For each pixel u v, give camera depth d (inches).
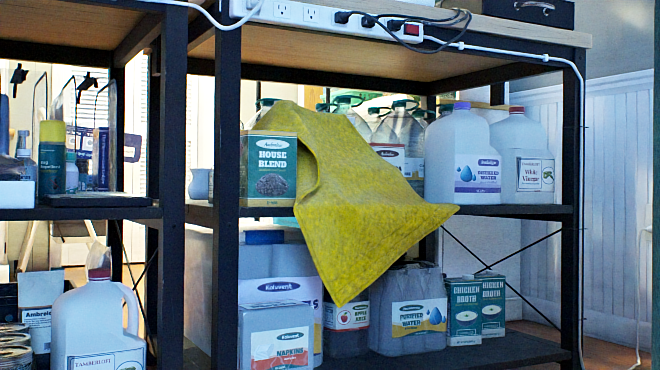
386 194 56.25
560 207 63.00
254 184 48.71
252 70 74.46
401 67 75.74
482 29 57.75
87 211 42.87
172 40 45.45
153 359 68.84
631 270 80.19
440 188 60.36
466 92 92.10
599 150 84.67
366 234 52.10
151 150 68.73
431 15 55.10
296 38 61.35
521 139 62.17
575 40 63.30
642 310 78.77
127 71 153.48
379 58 70.53
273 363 50.30
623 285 81.22
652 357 20.19
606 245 83.51
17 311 56.98
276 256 56.70
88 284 45.83
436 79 83.97
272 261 57.24
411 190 58.74
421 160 70.58
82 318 43.13
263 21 47.92
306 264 56.15
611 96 83.14
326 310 60.40
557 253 90.76
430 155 62.04
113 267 67.85
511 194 62.31
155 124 68.93
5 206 40.87
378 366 57.49
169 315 45.35
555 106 91.45
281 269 56.29
